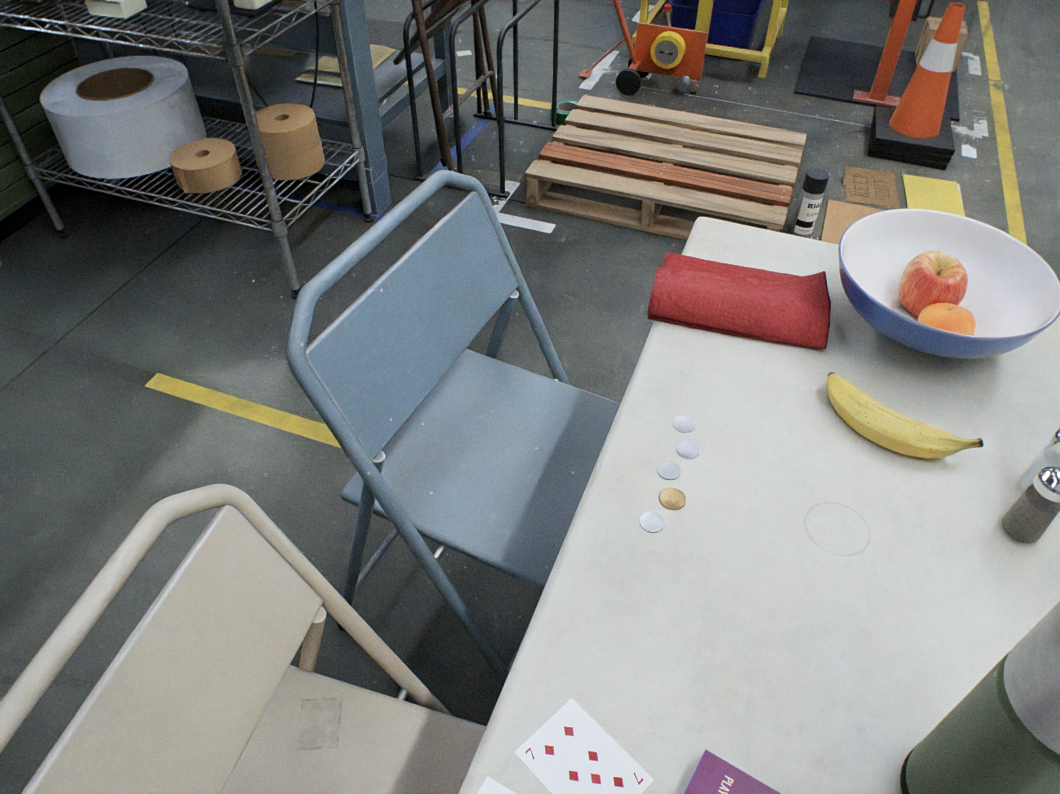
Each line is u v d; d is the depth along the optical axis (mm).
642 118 2695
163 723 653
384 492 985
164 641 663
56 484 1699
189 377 1939
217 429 1817
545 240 2365
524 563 1045
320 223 2426
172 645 669
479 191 1139
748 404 858
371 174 2340
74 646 590
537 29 3566
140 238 2368
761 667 644
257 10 1768
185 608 685
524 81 3165
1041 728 422
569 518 1097
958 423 840
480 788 576
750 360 908
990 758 466
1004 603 685
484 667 1413
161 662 658
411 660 1421
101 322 2088
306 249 2327
